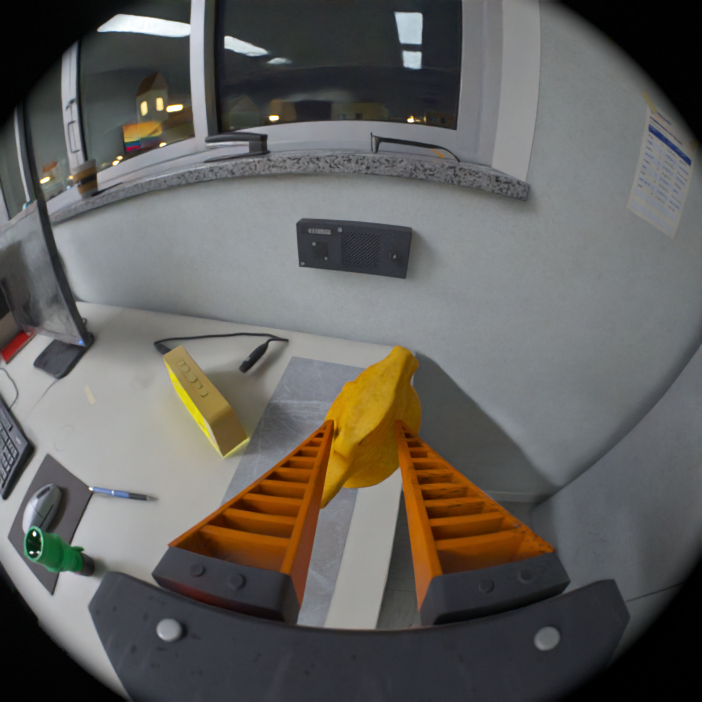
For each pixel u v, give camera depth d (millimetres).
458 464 834
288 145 527
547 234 346
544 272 388
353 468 165
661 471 331
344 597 236
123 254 557
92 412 396
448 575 56
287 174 384
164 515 289
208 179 384
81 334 398
